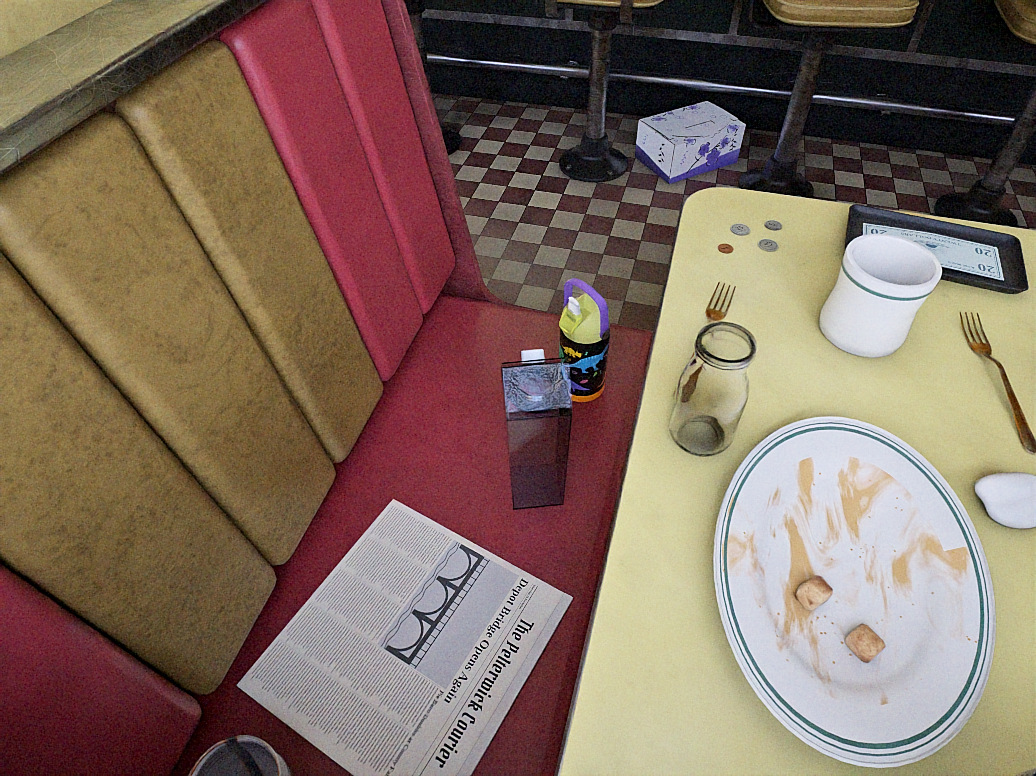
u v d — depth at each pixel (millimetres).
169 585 605
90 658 532
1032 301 728
